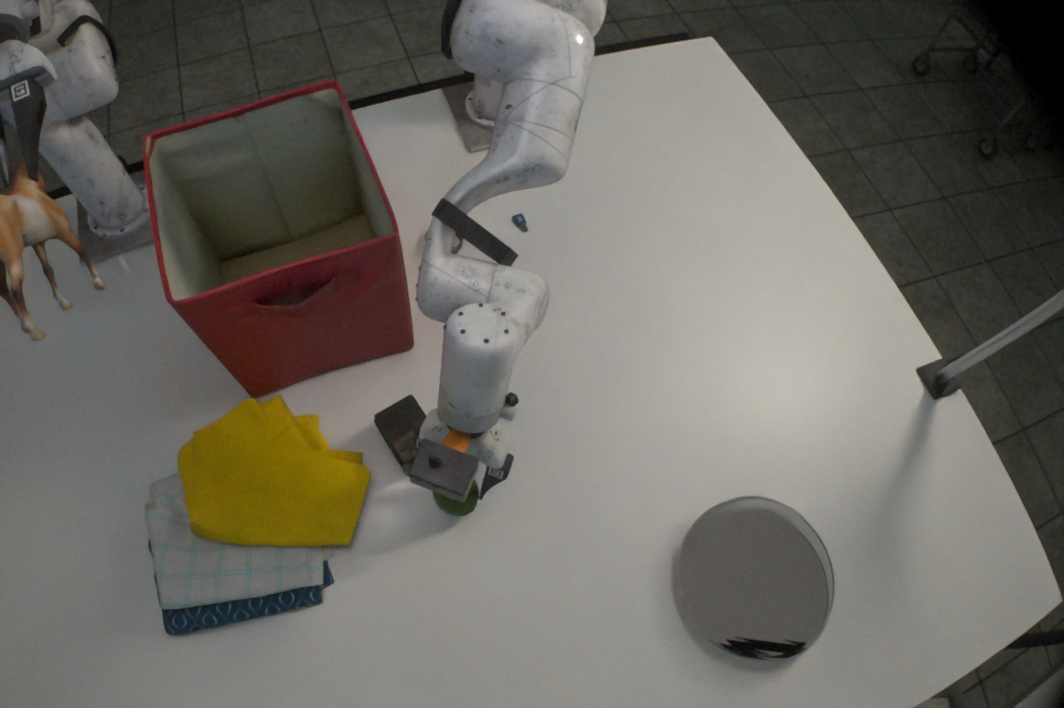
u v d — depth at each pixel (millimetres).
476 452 679
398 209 1001
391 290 735
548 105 541
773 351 909
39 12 522
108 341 907
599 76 1128
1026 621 754
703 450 849
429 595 774
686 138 1070
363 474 816
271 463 805
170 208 732
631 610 769
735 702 726
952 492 827
